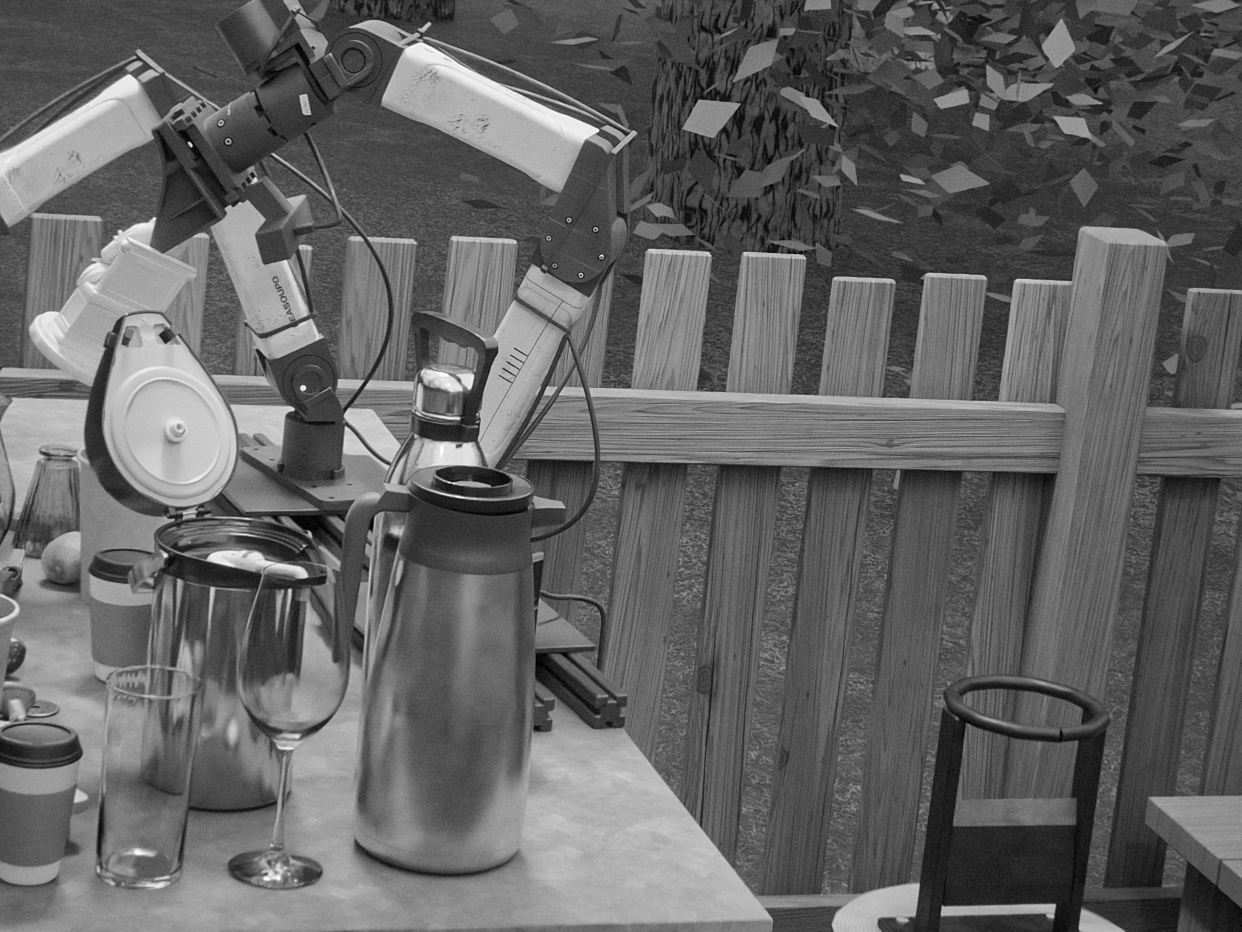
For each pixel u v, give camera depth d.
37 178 2.984
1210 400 4.101
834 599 3.990
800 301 3.890
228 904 2.210
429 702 2.273
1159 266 3.935
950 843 3.669
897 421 3.922
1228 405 4.111
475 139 2.706
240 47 2.724
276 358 3.104
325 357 3.123
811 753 4.027
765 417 3.864
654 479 3.878
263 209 2.763
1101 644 4.024
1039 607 4.041
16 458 3.273
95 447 2.421
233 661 2.351
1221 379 4.099
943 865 3.670
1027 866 3.714
